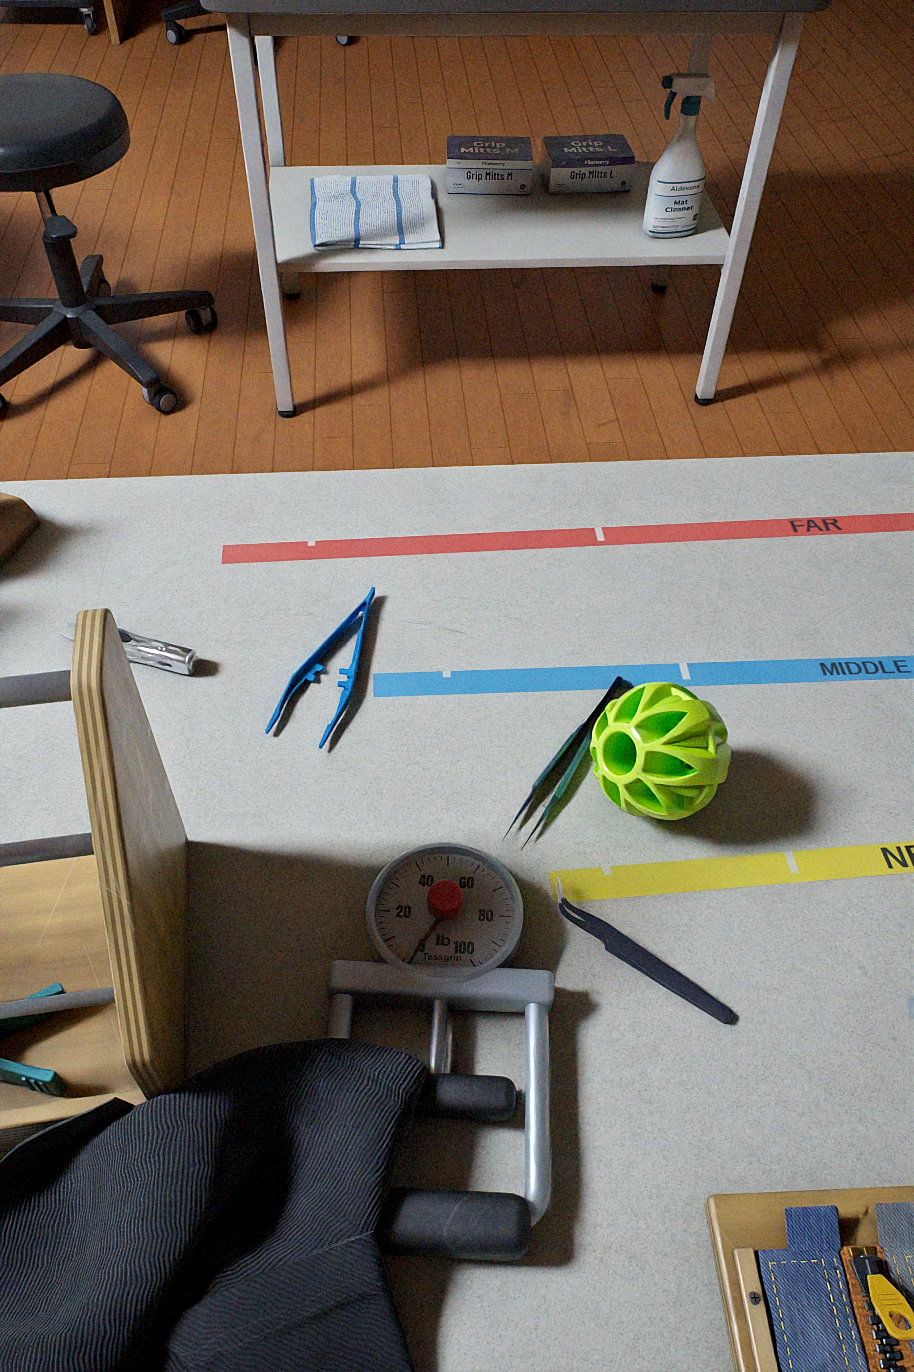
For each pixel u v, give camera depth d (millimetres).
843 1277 415
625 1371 408
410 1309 420
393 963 493
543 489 760
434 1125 467
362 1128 431
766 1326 404
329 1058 449
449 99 3122
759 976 517
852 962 523
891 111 3139
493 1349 412
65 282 2032
